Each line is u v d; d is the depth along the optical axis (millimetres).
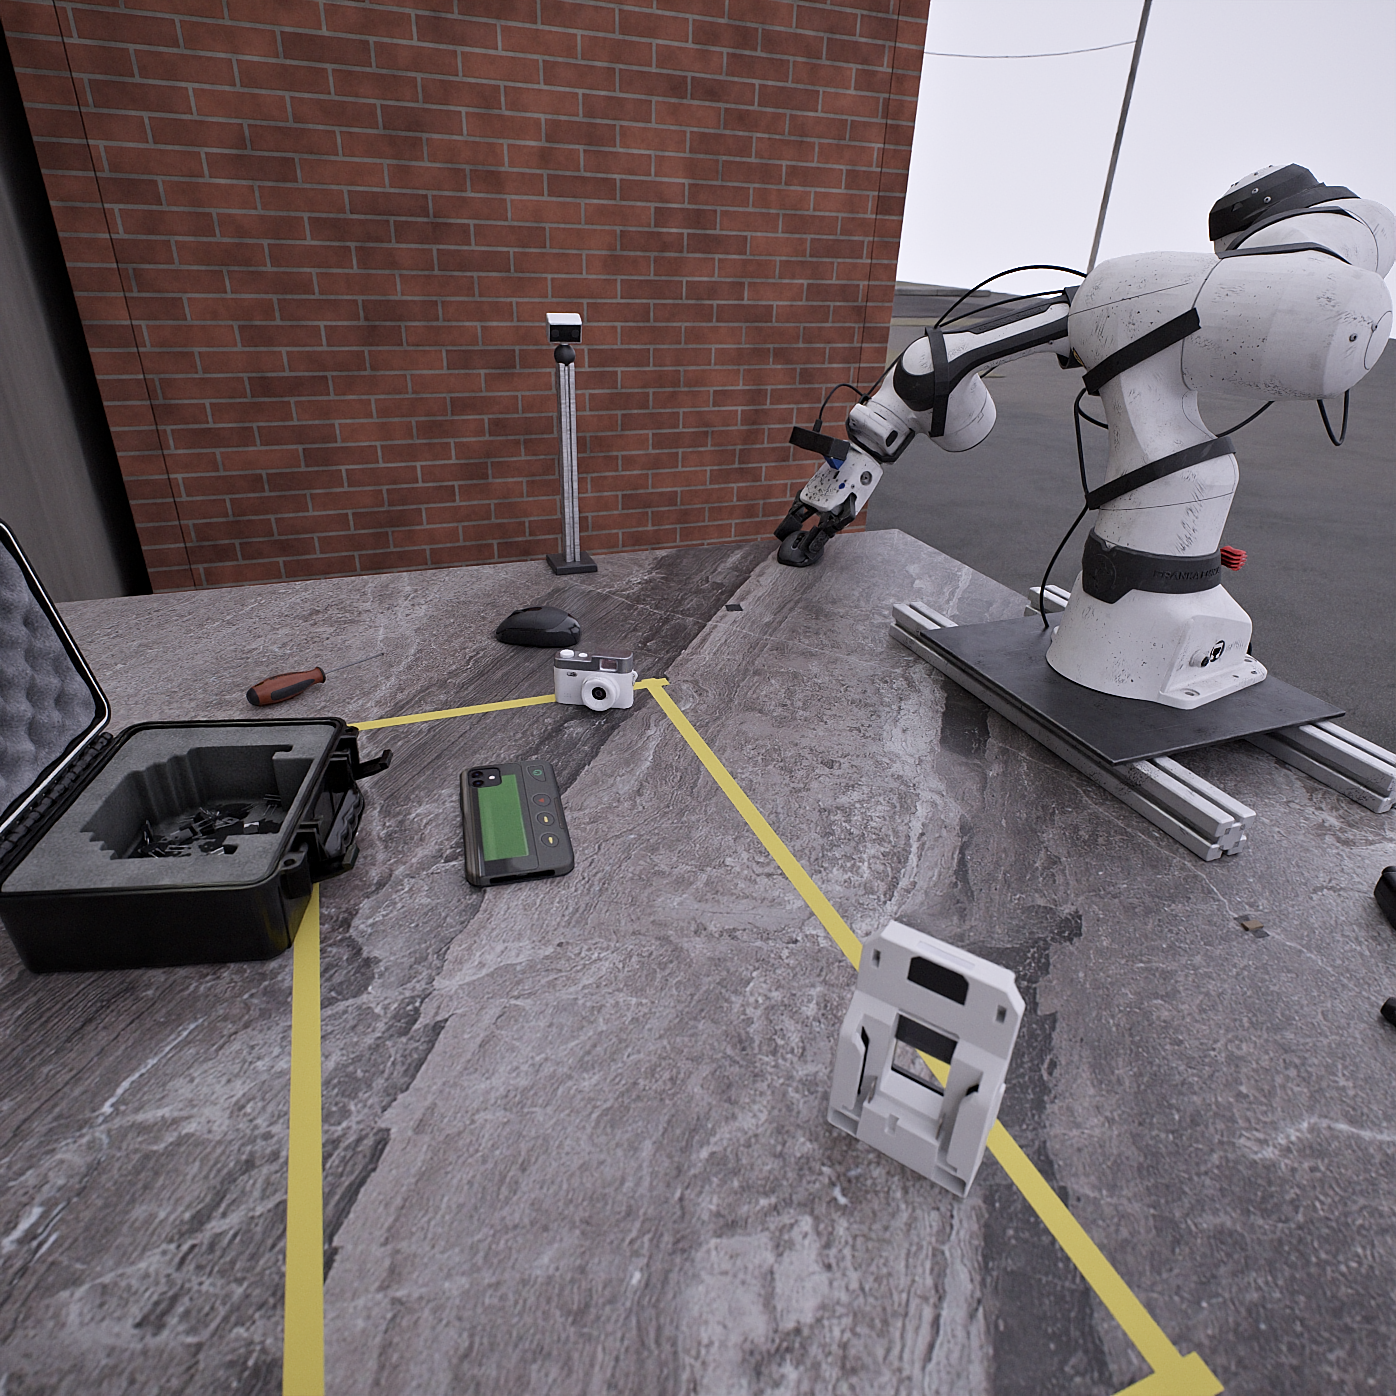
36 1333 389
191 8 1992
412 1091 504
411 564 2728
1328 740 827
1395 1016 567
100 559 2315
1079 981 600
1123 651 867
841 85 2594
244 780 712
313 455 2488
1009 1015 419
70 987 561
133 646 995
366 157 2235
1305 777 846
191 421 2340
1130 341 786
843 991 583
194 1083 503
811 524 3219
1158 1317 413
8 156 2078
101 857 572
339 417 2471
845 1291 418
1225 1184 473
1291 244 742
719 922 637
